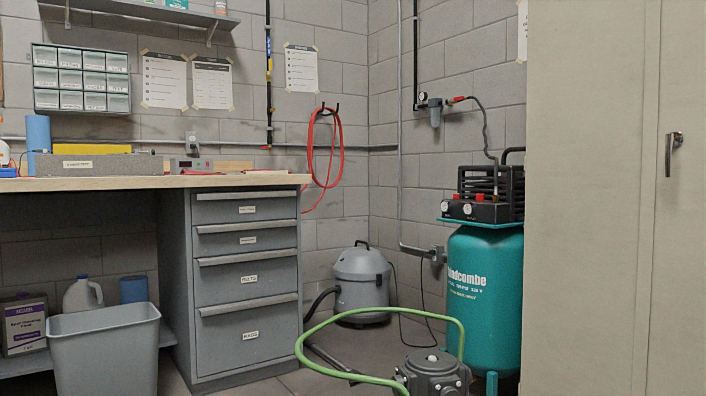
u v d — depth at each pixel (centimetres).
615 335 123.8
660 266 113.4
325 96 282.3
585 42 127.4
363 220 303.7
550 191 139.1
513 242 164.1
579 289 132.3
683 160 108.0
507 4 203.4
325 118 283.2
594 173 127.0
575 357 134.2
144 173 168.6
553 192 138.2
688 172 107.2
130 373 160.4
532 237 145.3
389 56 279.0
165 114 231.3
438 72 243.3
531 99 143.3
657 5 110.6
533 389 147.2
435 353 76.7
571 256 134.1
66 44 205.7
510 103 204.7
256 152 259.6
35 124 187.2
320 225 285.6
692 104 105.8
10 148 196.4
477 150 222.8
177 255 186.9
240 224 179.6
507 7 203.5
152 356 164.4
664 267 112.6
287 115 268.8
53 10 202.0
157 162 170.9
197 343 175.9
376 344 234.0
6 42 193.3
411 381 71.1
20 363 169.9
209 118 243.9
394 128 278.1
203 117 242.1
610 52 121.6
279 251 189.6
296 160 273.9
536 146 142.6
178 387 188.1
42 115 202.3
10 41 194.0
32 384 189.8
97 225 212.7
